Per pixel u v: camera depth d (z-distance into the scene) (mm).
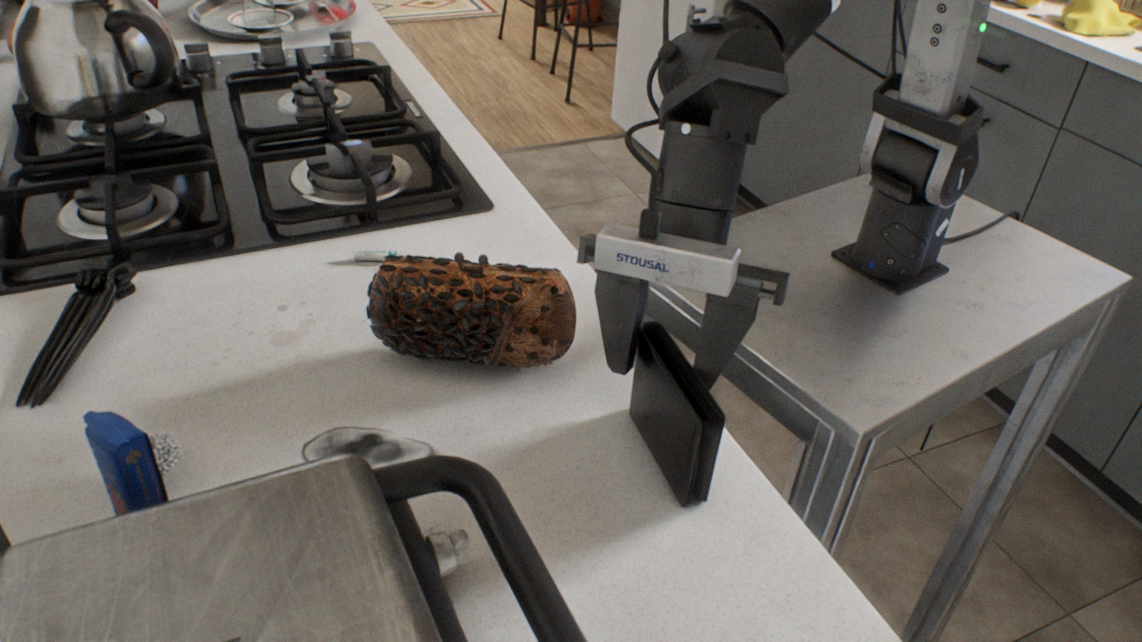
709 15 2561
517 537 445
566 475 617
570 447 641
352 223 884
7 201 828
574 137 3258
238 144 1025
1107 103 1594
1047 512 1800
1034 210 1789
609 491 607
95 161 940
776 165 2582
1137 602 1618
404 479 472
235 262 824
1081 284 876
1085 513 1802
